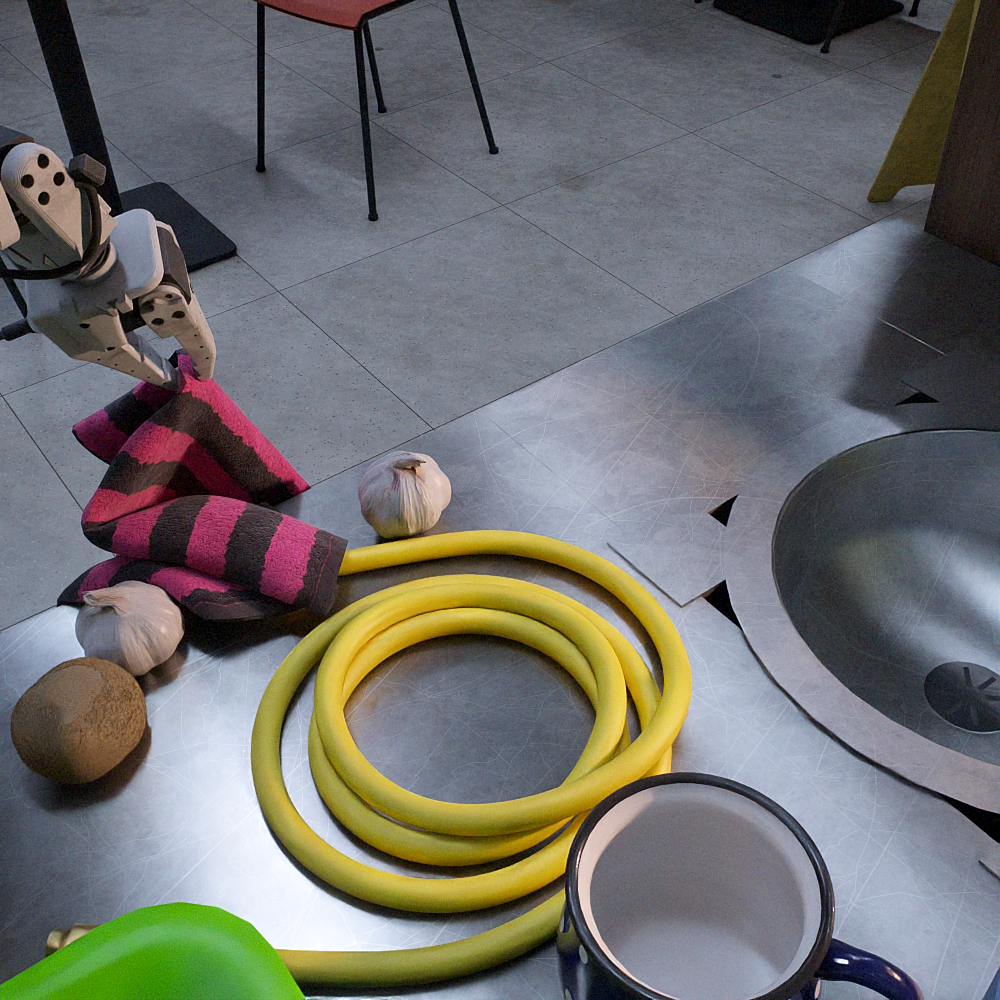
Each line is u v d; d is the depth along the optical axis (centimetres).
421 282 253.5
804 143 296.0
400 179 288.9
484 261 259.1
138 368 57.3
